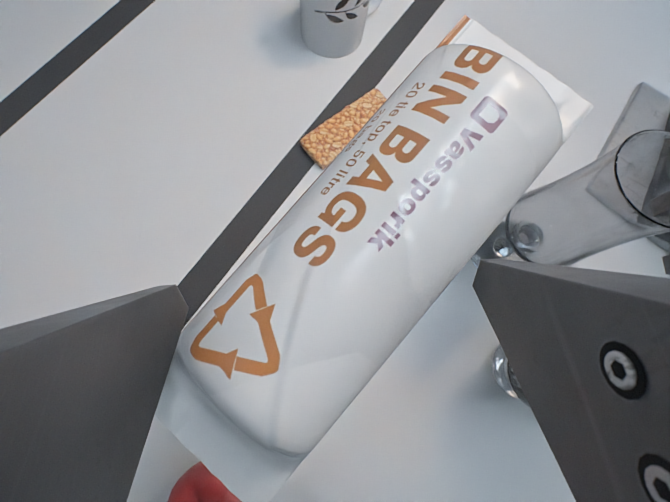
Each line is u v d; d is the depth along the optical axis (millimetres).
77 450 58
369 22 463
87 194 383
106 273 365
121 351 72
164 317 91
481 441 351
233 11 452
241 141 410
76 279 361
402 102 98
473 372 366
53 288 358
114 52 426
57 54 420
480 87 90
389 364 362
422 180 87
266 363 83
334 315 84
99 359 65
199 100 419
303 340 83
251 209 391
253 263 96
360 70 444
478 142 89
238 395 82
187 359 91
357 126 408
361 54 450
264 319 85
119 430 70
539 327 72
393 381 359
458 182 88
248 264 98
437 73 97
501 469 346
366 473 337
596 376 57
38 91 407
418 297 92
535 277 72
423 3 476
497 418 357
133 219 380
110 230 375
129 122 406
